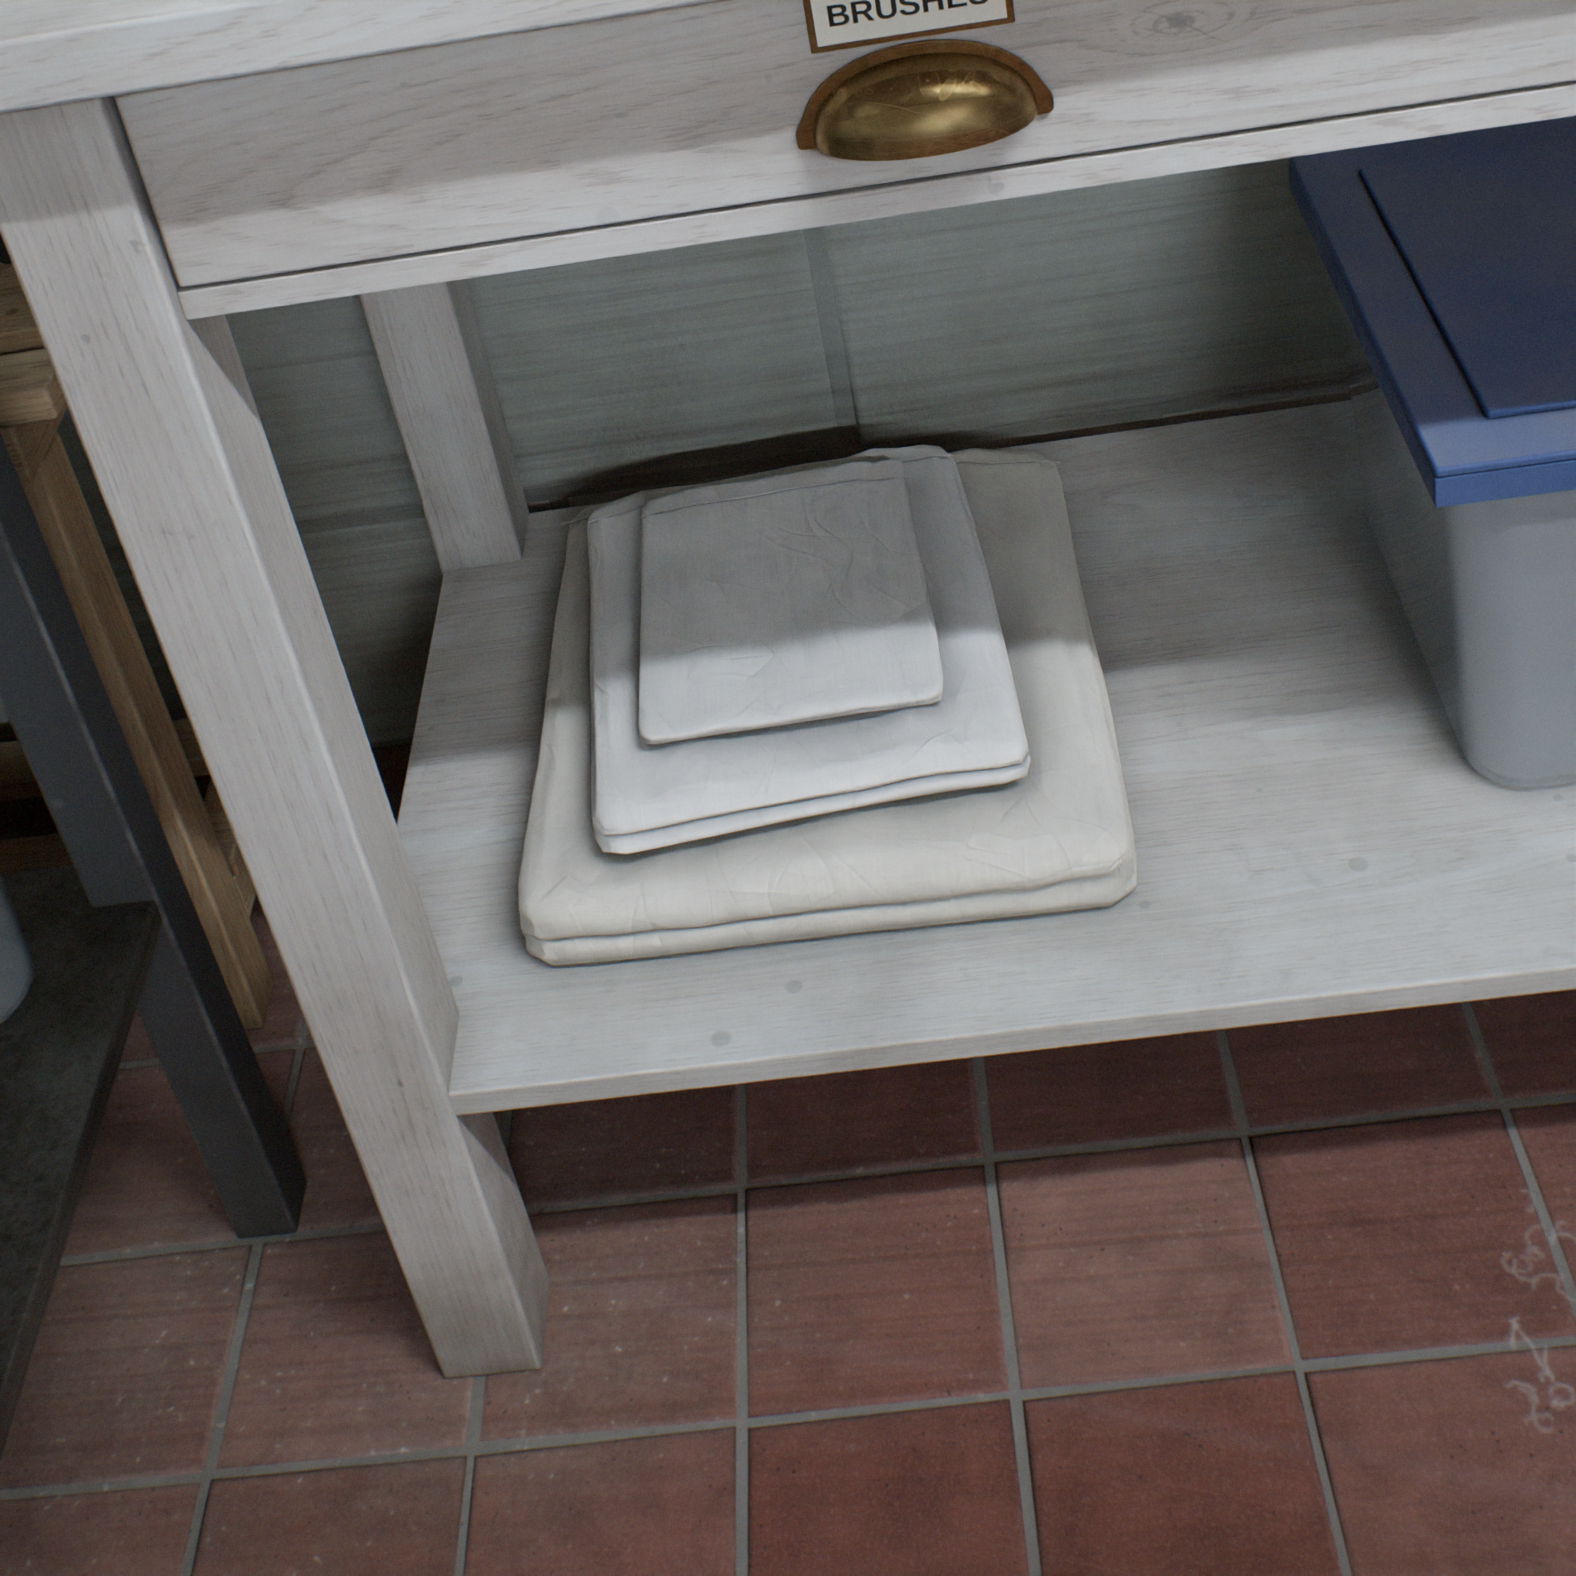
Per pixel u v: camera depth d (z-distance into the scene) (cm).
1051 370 161.8
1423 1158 132.4
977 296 158.7
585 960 123.7
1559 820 121.6
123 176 90.1
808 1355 128.2
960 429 164.5
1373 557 143.1
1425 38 87.8
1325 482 150.6
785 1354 128.5
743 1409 126.3
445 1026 119.8
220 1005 133.7
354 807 108.9
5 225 91.2
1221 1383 122.5
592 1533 121.3
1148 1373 123.9
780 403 163.6
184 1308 138.1
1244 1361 123.5
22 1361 102.7
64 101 84.5
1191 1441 120.0
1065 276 157.9
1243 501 150.3
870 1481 121.2
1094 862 119.2
